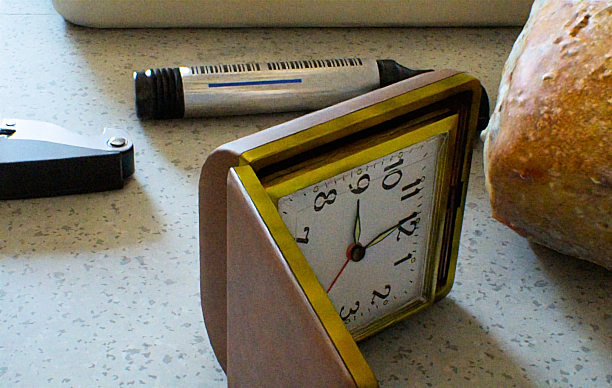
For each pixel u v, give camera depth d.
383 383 0.290
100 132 0.396
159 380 0.288
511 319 0.314
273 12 0.467
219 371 0.291
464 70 0.449
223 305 0.275
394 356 0.299
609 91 0.299
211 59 0.449
